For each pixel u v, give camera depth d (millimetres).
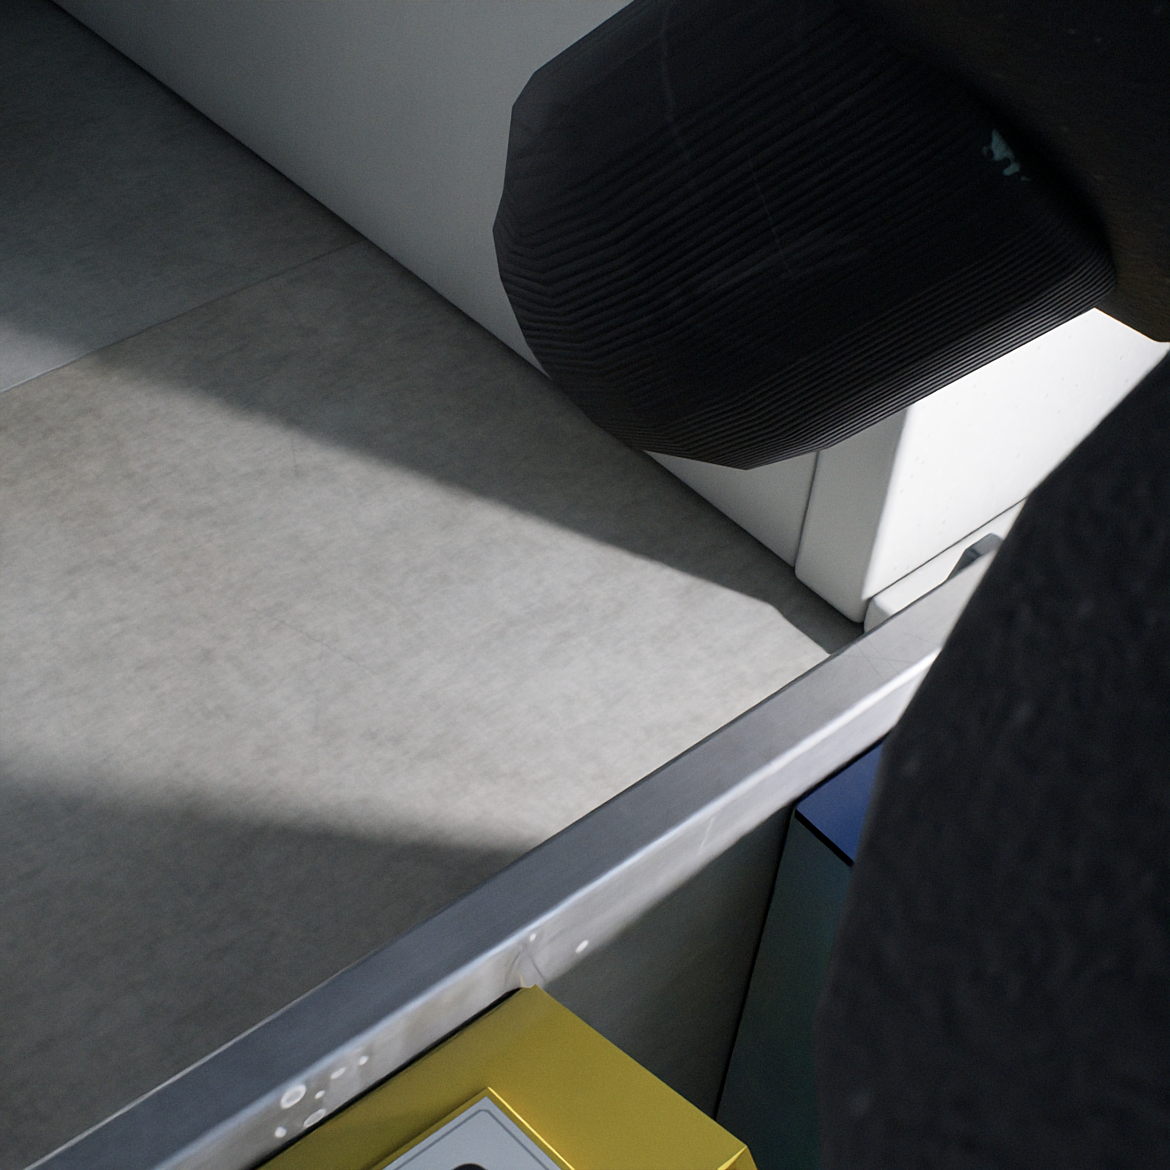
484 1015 321
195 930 562
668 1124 305
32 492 693
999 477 680
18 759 602
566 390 92
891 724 376
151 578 666
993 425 650
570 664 653
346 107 786
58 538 676
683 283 83
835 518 653
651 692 647
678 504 717
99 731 614
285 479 709
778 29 78
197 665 638
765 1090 418
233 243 816
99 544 676
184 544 679
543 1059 314
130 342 761
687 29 82
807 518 666
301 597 665
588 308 86
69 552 672
